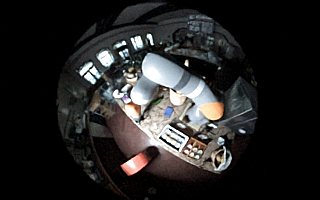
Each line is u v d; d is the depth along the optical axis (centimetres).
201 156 34.9
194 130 52.2
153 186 51.0
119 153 103.4
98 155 52.3
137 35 387.0
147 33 426.5
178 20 200.4
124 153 118.7
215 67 127.2
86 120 99.6
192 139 47.1
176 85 18.6
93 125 106.8
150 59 13.5
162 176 73.4
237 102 20.3
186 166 78.2
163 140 52.6
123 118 182.0
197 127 52.1
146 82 27.9
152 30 431.9
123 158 96.1
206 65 148.8
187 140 48.9
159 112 72.3
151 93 30.7
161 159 101.5
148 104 81.6
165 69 14.1
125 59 496.4
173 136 50.1
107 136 125.8
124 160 92.1
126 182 36.2
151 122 67.7
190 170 68.7
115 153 94.0
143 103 33.3
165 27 359.1
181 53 176.9
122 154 107.4
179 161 90.3
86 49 120.6
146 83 27.9
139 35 397.9
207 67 152.4
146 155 77.4
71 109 77.7
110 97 267.2
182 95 50.5
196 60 162.0
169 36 460.1
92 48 167.4
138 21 170.6
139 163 59.5
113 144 117.8
